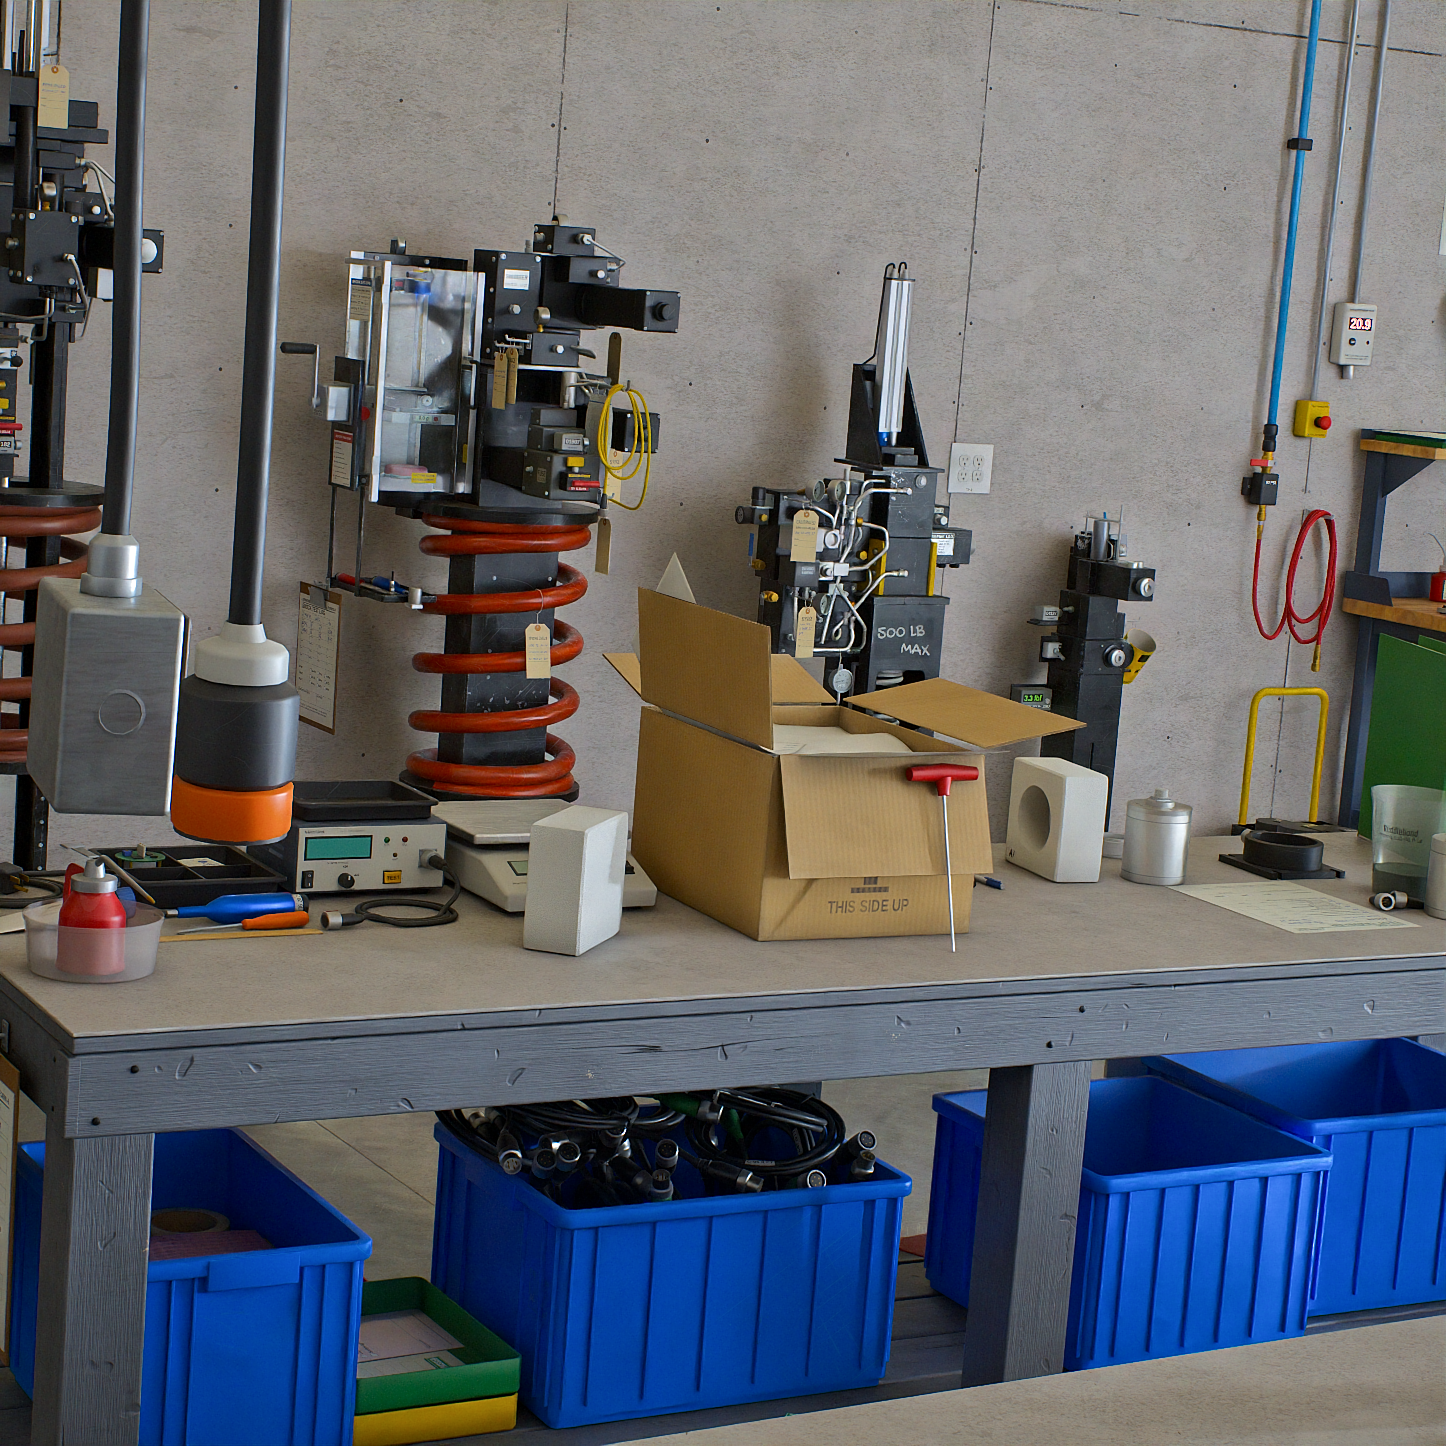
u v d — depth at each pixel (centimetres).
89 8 649.9
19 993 317.2
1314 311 839.8
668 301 654.2
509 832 375.0
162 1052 306.0
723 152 735.3
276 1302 331.7
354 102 684.4
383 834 369.9
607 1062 331.4
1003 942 373.6
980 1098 421.2
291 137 678.1
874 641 730.3
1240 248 822.5
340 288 690.3
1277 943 385.4
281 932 348.6
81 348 661.7
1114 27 788.5
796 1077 343.7
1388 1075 466.8
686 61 725.8
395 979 331.9
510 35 701.2
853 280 760.7
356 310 667.4
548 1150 363.4
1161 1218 391.4
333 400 663.8
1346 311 839.2
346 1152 557.9
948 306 776.8
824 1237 374.1
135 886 314.6
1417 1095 461.1
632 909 376.0
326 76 679.9
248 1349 331.1
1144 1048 367.5
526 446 674.9
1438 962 388.2
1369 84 835.7
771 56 737.5
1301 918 401.5
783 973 348.5
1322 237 836.6
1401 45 839.2
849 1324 378.3
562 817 352.8
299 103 677.7
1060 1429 217.2
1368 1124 418.1
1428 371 865.3
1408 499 869.9
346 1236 339.4
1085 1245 388.1
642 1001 331.8
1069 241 792.9
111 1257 307.4
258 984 325.2
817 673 775.6
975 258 778.6
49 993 315.1
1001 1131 365.8
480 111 700.6
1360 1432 221.3
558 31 707.1
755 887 363.8
